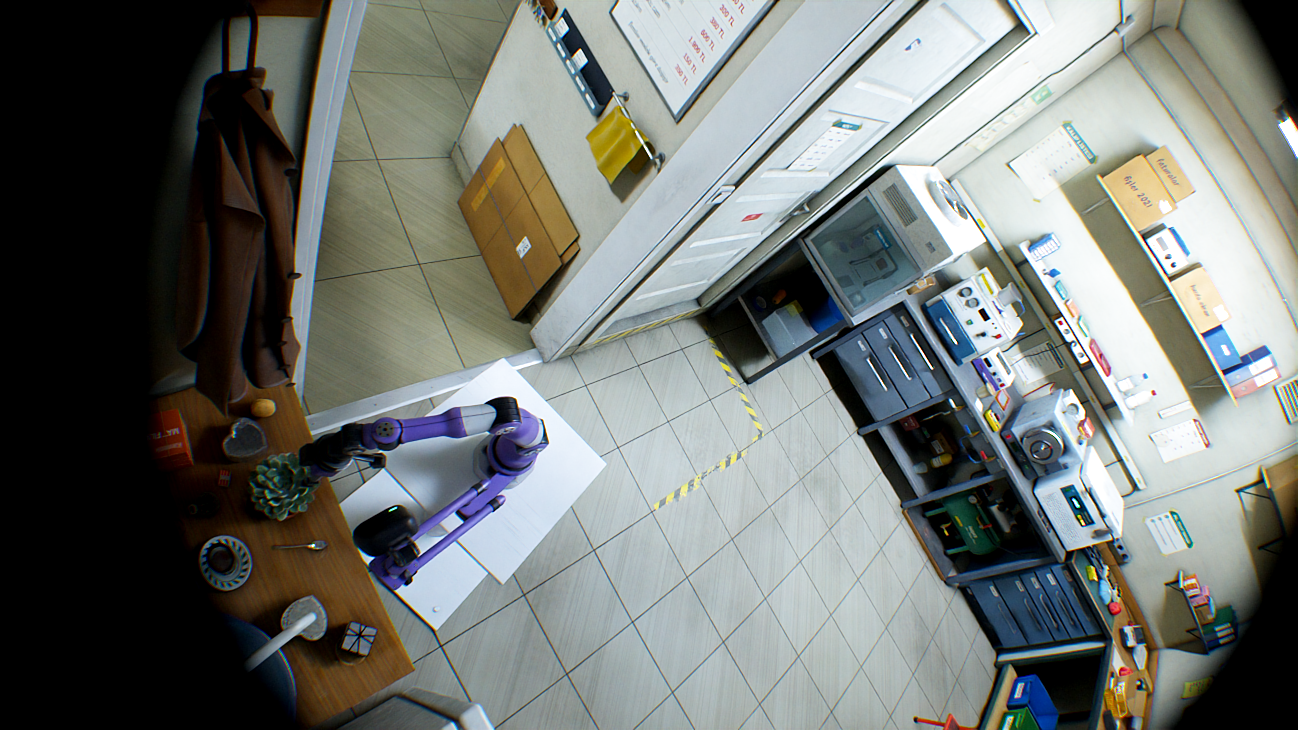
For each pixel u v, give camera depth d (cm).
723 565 247.4
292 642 88.2
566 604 194.7
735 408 302.7
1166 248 261.4
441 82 278.6
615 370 262.6
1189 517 295.8
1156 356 293.9
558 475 139.2
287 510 91.9
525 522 127.8
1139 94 270.2
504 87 219.1
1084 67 261.2
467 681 161.0
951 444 373.8
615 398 254.7
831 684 250.9
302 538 98.8
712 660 219.8
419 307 214.0
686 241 188.5
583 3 178.5
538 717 168.5
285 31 52.3
